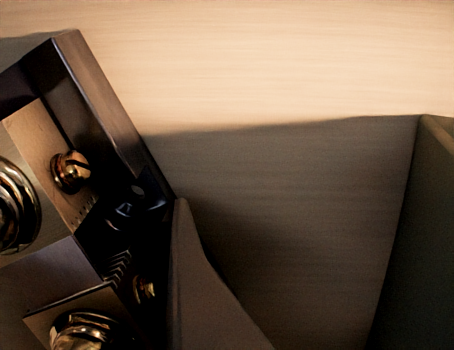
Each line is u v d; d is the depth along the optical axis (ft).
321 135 0.416
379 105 0.401
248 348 0.240
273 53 0.393
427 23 0.371
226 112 0.415
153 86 0.411
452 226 0.310
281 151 0.424
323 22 0.380
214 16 0.385
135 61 0.404
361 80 0.395
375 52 0.385
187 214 0.372
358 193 0.433
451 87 0.389
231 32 0.389
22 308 0.519
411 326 0.364
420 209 0.379
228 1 0.380
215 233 0.460
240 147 0.426
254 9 0.381
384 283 0.458
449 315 0.294
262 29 0.386
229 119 0.417
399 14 0.371
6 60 0.412
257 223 0.452
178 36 0.394
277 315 0.491
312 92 0.402
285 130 0.417
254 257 0.466
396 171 0.422
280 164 0.429
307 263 0.464
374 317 0.477
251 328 0.256
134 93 0.415
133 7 0.387
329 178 0.430
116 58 0.404
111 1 0.386
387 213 0.438
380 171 0.423
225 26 0.388
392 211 0.437
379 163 0.421
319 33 0.383
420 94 0.394
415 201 0.393
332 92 0.401
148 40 0.397
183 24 0.390
